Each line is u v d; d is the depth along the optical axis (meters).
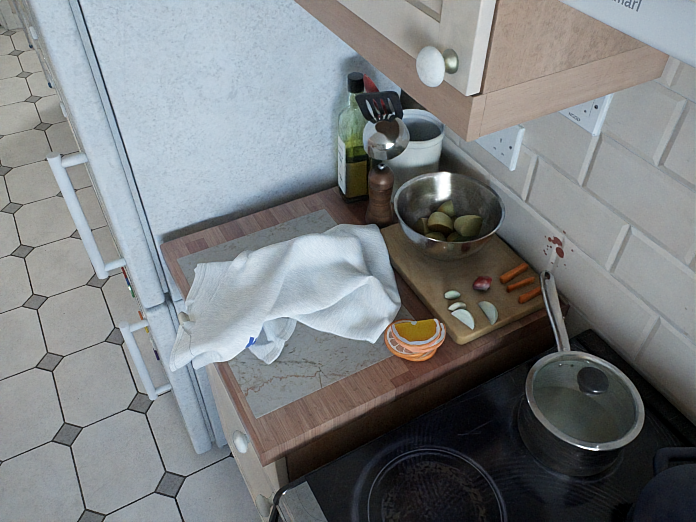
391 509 0.805
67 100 0.945
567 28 0.610
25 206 2.639
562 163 0.951
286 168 1.242
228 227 1.191
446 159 1.241
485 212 1.124
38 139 3.012
